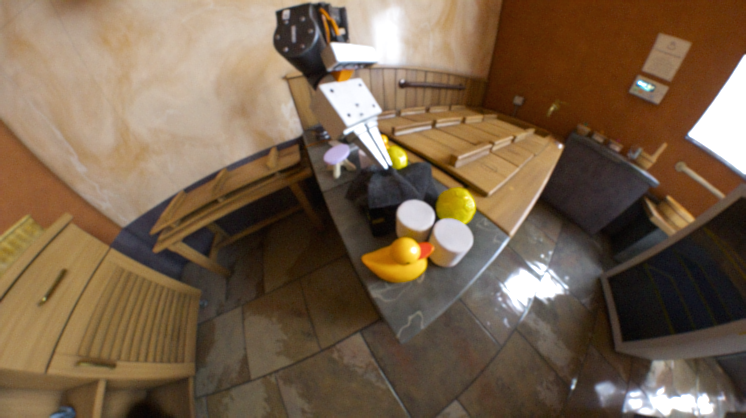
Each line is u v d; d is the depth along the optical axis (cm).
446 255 17.6
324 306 56.7
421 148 45.4
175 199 36.8
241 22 25.9
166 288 28.5
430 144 47.8
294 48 10.8
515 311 49.8
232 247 75.4
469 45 84.0
